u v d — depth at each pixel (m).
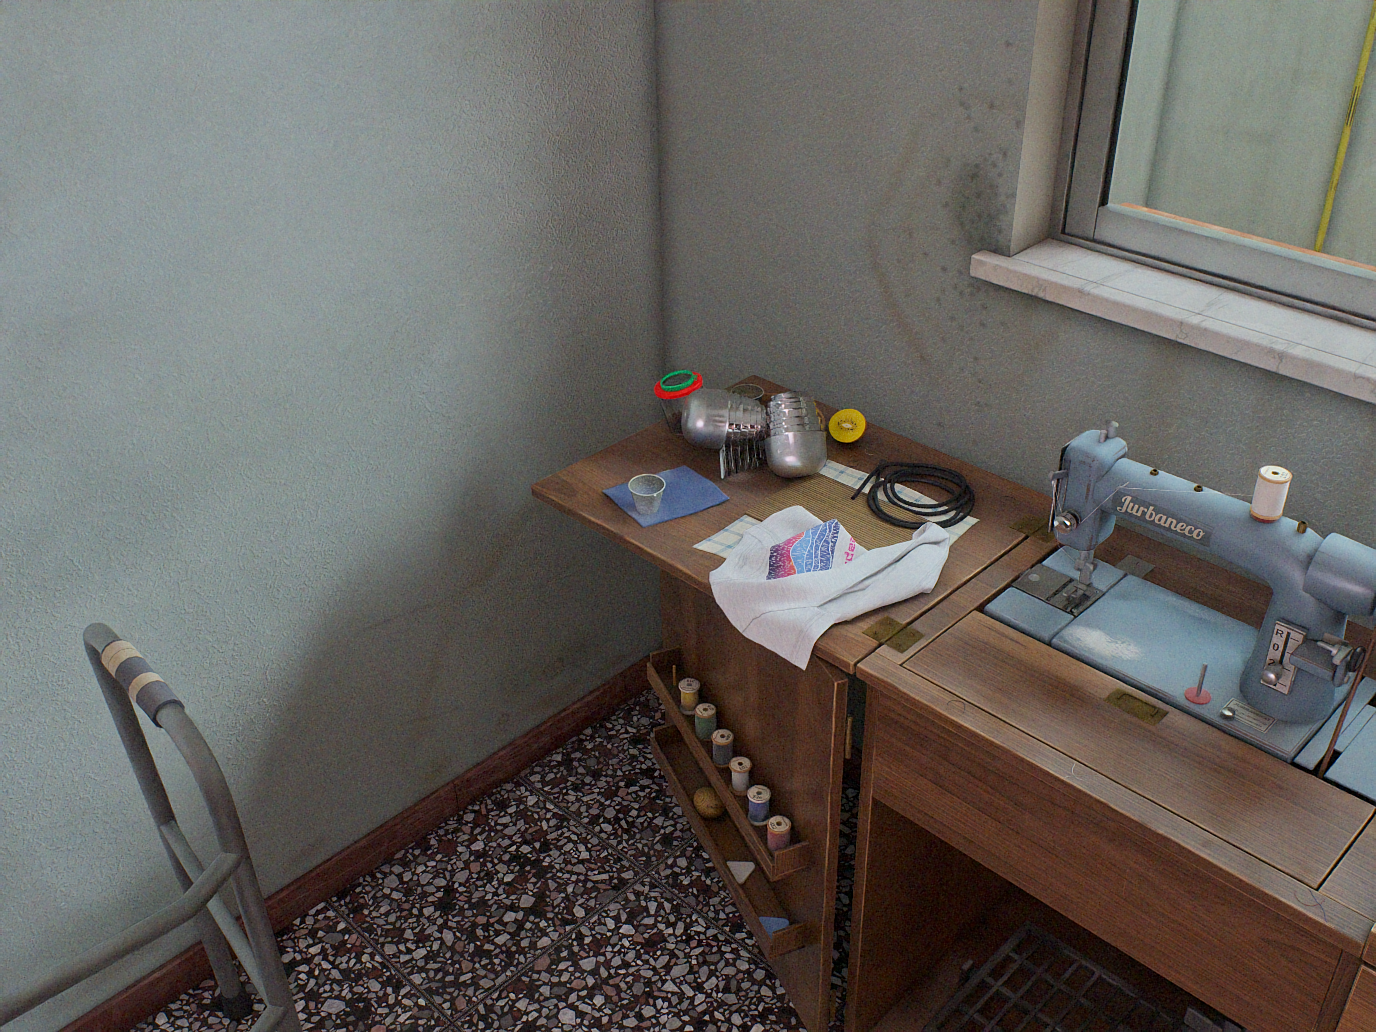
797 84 1.890
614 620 2.510
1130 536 1.710
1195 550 1.737
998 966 1.911
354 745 2.146
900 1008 1.931
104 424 1.641
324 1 1.643
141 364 1.647
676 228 2.185
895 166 1.828
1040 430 1.834
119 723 1.572
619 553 2.447
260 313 1.738
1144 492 1.438
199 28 1.545
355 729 2.135
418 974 2.089
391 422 1.958
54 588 1.674
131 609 1.763
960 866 1.919
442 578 2.149
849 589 1.608
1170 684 1.460
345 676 2.078
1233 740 1.394
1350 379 1.474
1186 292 1.651
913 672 1.496
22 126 1.448
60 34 1.441
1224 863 1.255
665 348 2.327
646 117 2.097
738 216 2.075
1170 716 1.426
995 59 1.656
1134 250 1.737
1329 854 1.263
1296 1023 1.294
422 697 2.217
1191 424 1.668
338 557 1.981
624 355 2.262
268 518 1.866
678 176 2.133
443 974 2.088
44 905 1.837
